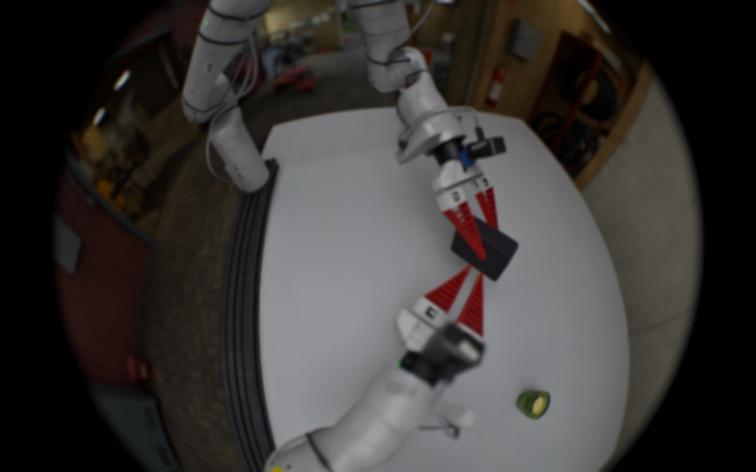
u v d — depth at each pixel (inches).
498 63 45.67
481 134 8.09
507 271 16.02
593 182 22.20
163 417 21.60
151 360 32.87
